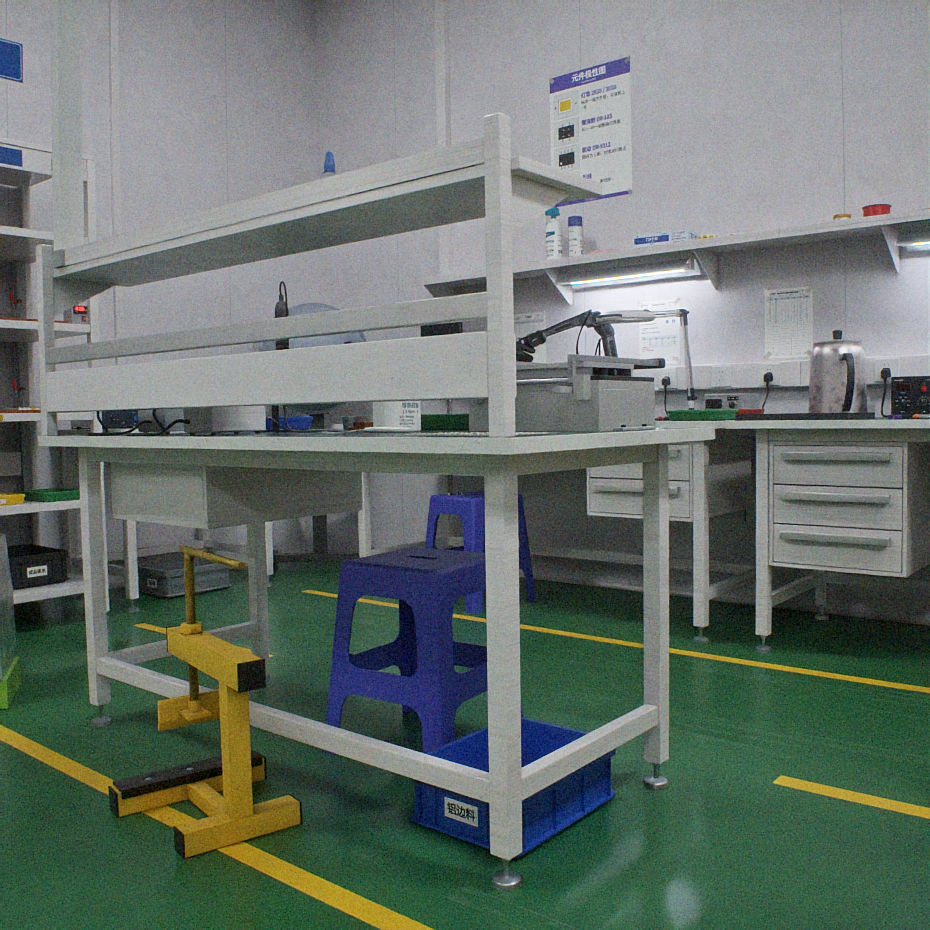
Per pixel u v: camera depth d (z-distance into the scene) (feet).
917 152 10.576
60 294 7.623
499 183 4.447
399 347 4.925
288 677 9.139
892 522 8.843
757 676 8.859
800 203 11.495
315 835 5.644
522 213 4.659
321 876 5.127
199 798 6.003
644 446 5.985
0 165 10.718
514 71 14.185
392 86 15.837
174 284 14.876
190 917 4.693
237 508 7.076
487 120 4.471
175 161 14.826
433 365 4.778
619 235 13.172
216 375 5.979
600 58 13.208
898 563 8.824
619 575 13.458
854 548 9.088
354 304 16.693
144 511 7.417
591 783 5.892
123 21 14.030
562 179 4.779
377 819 5.865
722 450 10.765
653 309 12.886
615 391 5.690
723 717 7.696
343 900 4.860
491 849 4.980
